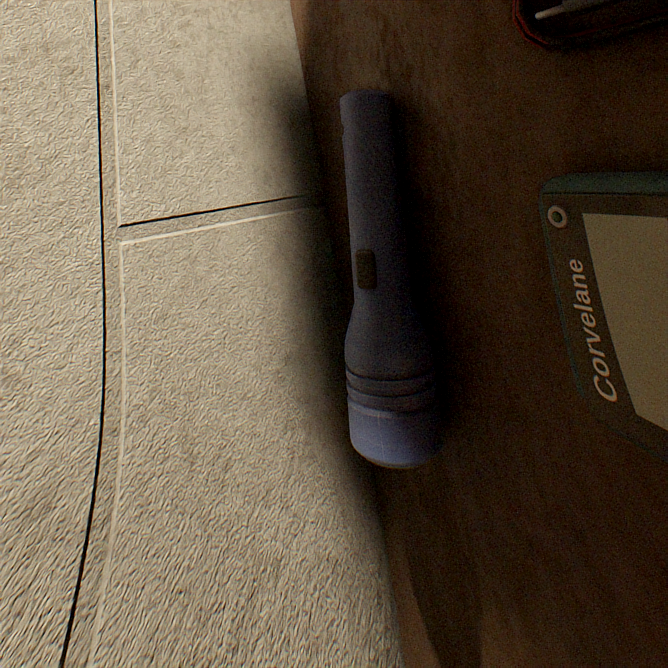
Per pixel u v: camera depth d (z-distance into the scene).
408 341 0.237
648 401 0.160
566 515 0.209
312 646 0.249
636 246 0.162
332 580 0.259
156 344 0.243
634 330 0.162
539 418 0.215
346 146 0.274
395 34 0.292
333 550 0.262
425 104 0.271
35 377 0.215
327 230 0.326
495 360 0.230
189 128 0.296
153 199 0.268
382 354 0.233
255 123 0.324
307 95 0.354
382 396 0.229
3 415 0.207
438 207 0.260
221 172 0.297
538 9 0.226
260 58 0.347
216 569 0.233
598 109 0.203
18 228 0.228
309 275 0.306
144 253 0.255
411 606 0.263
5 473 0.205
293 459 0.262
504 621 0.230
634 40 0.195
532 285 0.219
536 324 0.217
